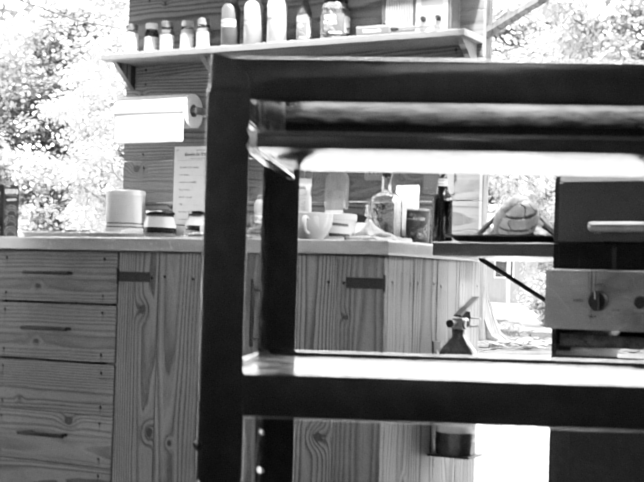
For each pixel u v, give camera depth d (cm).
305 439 348.1
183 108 428.5
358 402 159.7
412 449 353.9
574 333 328.8
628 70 158.2
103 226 3345.2
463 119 207.9
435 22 391.5
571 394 157.5
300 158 169.3
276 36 414.9
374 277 340.3
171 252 371.2
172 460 368.1
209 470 160.6
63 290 389.0
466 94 159.8
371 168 181.3
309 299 349.2
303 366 189.3
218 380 160.9
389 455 342.0
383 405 159.4
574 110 193.9
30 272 389.6
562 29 3042.6
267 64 162.0
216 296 161.2
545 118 204.0
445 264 371.2
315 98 161.4
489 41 1891.7
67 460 385.8
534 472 581.7
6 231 448.7
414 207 386.4
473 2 395.4
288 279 217.9
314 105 196.0
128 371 376.5
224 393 160.8
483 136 155.2
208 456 160.7
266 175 217.1
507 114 200.4
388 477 341.7
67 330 386.4
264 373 161.3
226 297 161.1
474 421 158.4
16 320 397.2
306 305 349.6
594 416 157.2
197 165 440.6
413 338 353.7
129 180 454.0
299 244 349.5
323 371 179.9
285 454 216.8
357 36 397.9
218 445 160.6
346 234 372.9
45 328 386.0
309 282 349.4
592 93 158.5
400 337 346.9
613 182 314.2
